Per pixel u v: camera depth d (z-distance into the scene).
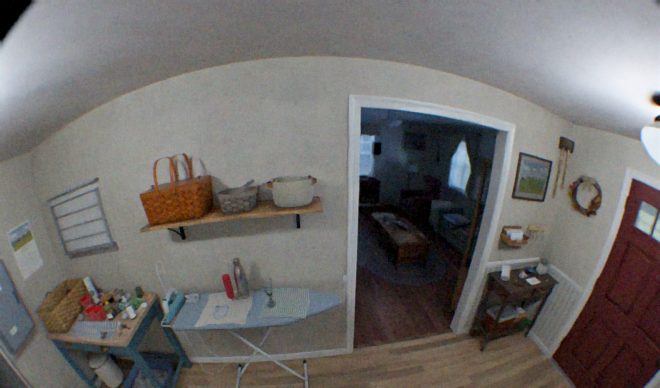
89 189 1.035
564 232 1.783
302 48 0.880
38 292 0.914
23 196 0.682
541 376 1.809
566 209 1.717
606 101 0.572
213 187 1.300
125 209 1.208
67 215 1.047
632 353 0.980
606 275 1.324
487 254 1.924
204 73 0.934
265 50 0.848
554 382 1.710
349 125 1.250
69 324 1.064
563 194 1.720
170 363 1.816
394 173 6.089
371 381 1.974
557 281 1.884
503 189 1.619
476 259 2.025
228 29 0.551
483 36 0.551
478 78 1.104
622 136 0.895
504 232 1.831
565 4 0.167
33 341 0.770
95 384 1.430
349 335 2.120
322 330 2.048
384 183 6.194
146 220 1.290
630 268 1.067
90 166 0.972
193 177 1.239
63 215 1.015
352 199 1.494
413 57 0.965
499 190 1.625
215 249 1.507
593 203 1.350
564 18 0.225
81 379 1.258
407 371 2.055
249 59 0.938
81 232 1.154
